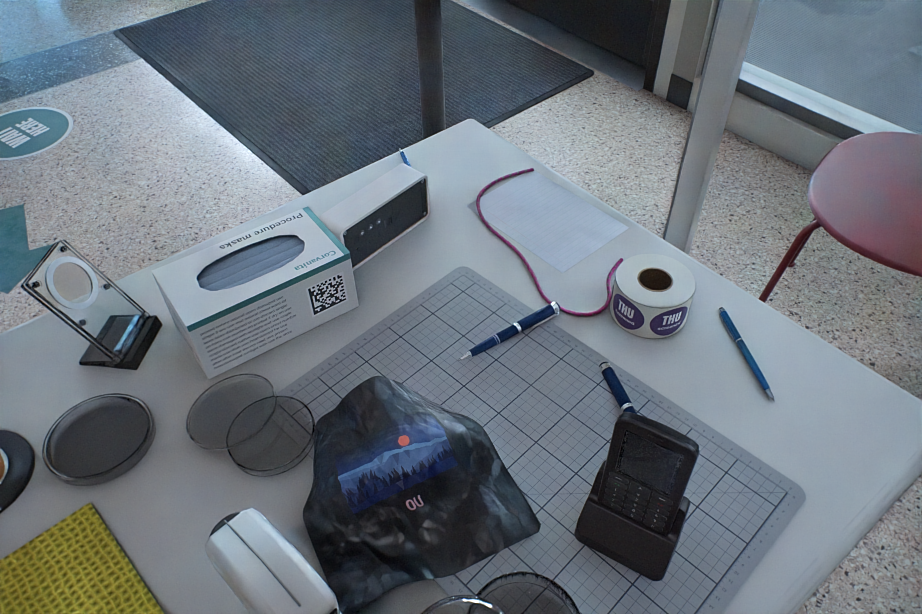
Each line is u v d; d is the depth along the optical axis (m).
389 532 0.656
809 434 0.732
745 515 0.669
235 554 0.484
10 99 2.631
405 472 0.661
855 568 1.398
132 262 2.027
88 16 3.085
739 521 0.665
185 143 2.429
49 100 2.624
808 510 0.675
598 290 0.877
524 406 0.757
